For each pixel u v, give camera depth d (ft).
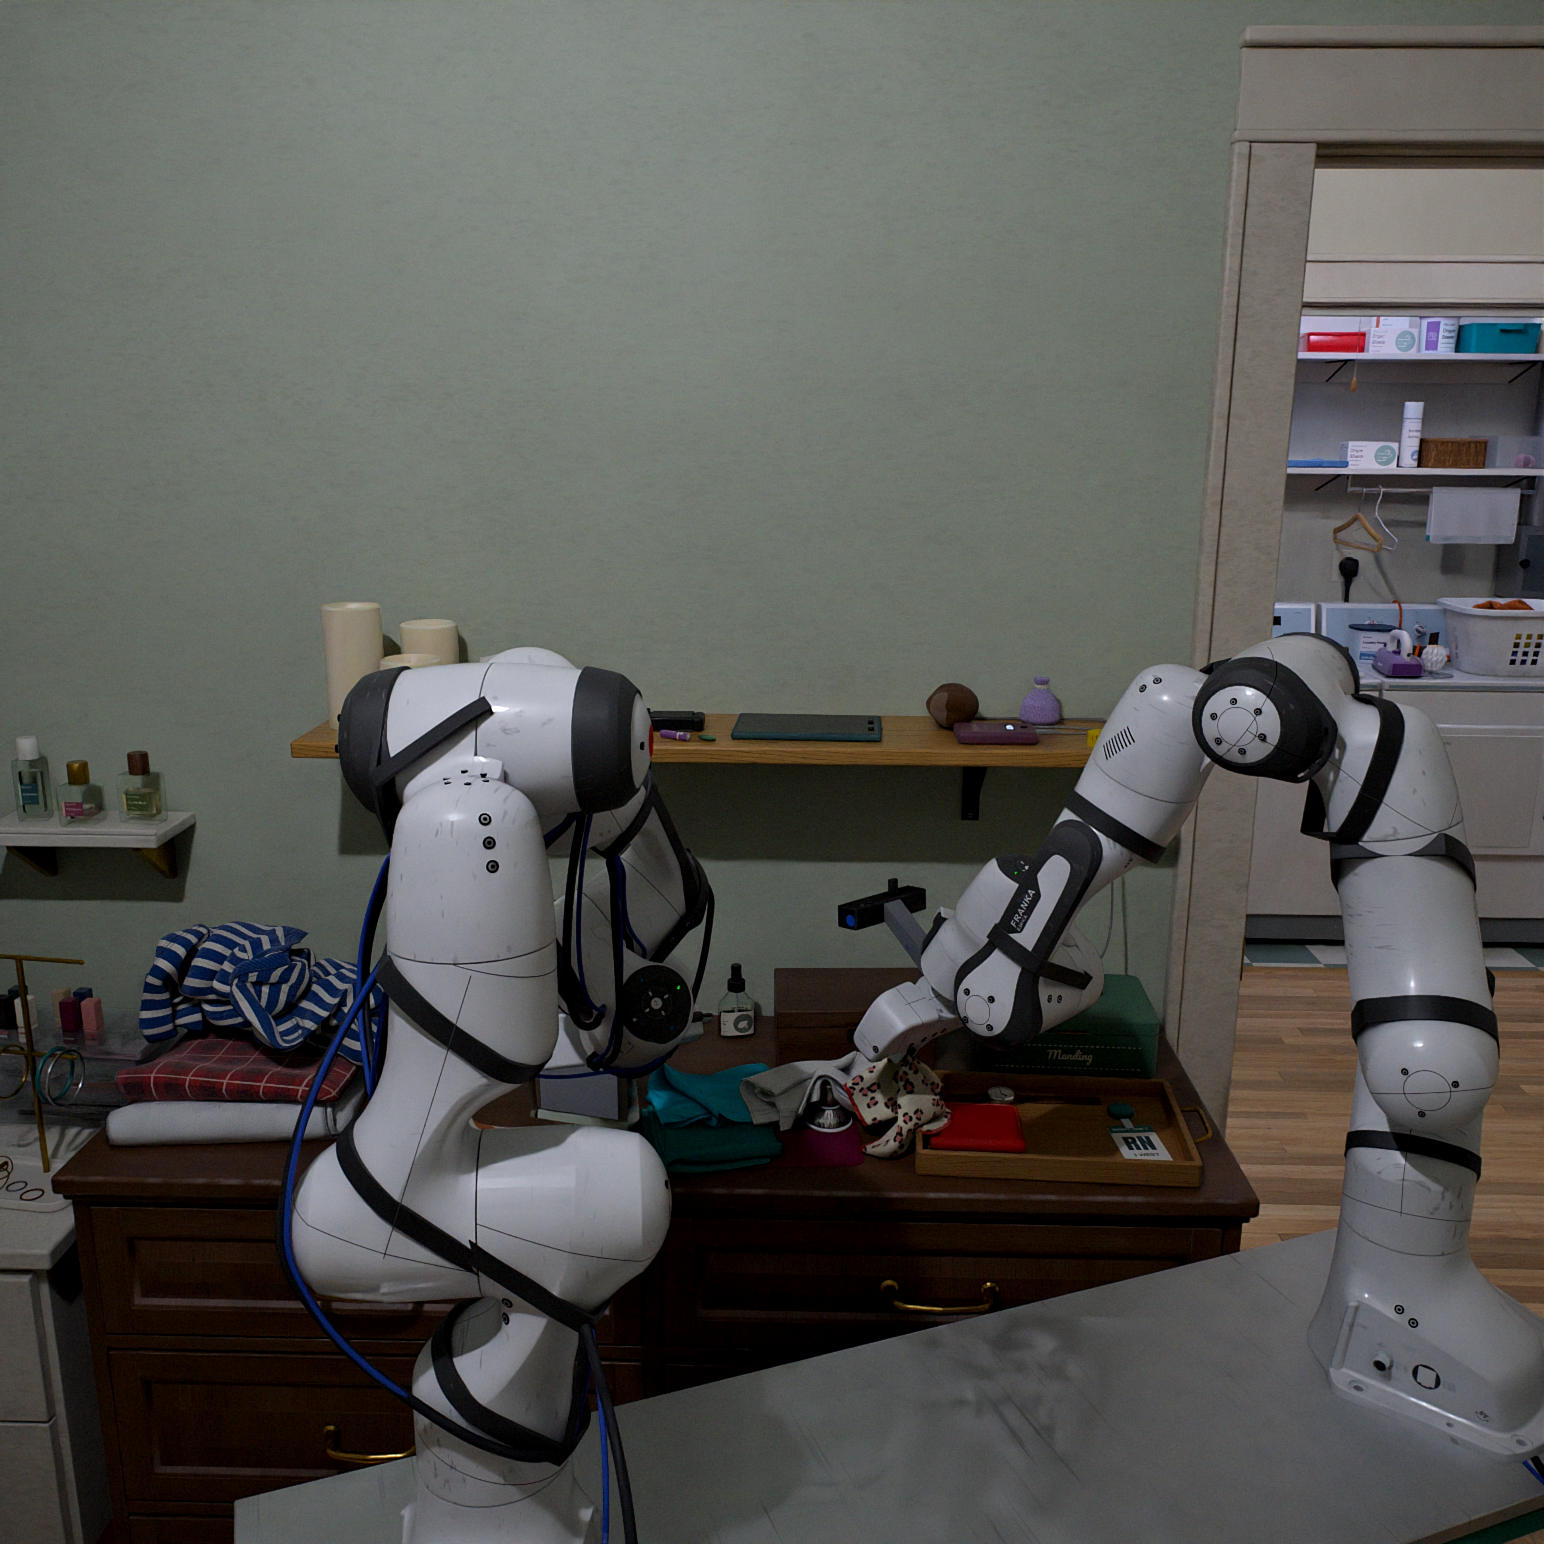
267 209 5.858
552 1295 2.995
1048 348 5.915
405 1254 2.935
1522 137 5.601
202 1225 5.219
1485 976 3.879
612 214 5.829
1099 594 6.158
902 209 5.797
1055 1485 3.804
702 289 5.892
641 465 6.073
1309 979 14.355
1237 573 6.067
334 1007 5.646
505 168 5.796
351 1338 5.339
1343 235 12.727
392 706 3.088
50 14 5.698
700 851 6.489
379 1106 2.975
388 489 6.125
